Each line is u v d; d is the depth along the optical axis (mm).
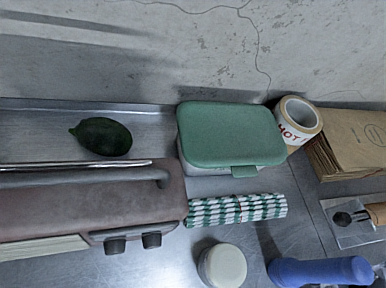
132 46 335
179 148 425
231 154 376
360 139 515
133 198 233
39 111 412
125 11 289
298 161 529
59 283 299
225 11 312
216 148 374
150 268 337
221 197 404
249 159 379
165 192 246
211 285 320
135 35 320
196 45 353
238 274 308
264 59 403
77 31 301
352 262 252
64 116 421
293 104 499
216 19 320
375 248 467
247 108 441
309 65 437
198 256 364
